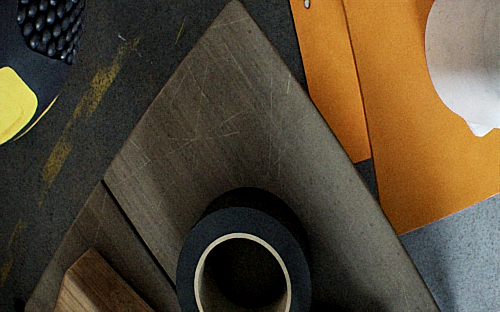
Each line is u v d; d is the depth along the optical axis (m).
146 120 0.330
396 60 0.431
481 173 0.434
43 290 0.381
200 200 0.334
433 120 0.435
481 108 0.353
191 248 0.290
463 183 0.440
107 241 0.355
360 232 0.319
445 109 0.430
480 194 0.438
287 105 0.312
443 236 1.094
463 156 0.435
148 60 1.142
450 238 1.091
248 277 0.339
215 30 0.310
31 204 1.295
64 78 0.056
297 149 0.316
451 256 1.099
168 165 0.334
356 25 0.432
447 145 0.436
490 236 1.068
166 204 0.339
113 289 0.331
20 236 1.331
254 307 0.343
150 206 0.342
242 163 0.324
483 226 1.067
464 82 0.352
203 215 0.299
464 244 1.086
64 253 0.367
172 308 0.356
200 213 0.336
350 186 0.314
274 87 0.311
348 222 0.319
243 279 0.340
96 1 1.136
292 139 0.315
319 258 0.327
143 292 0.358
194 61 0.317
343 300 0.330
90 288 0.310
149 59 1.141
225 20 0.308
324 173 0.316
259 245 0.333
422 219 0.455
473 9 0.309
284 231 0.278
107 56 1.159
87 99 1.191
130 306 0.330
